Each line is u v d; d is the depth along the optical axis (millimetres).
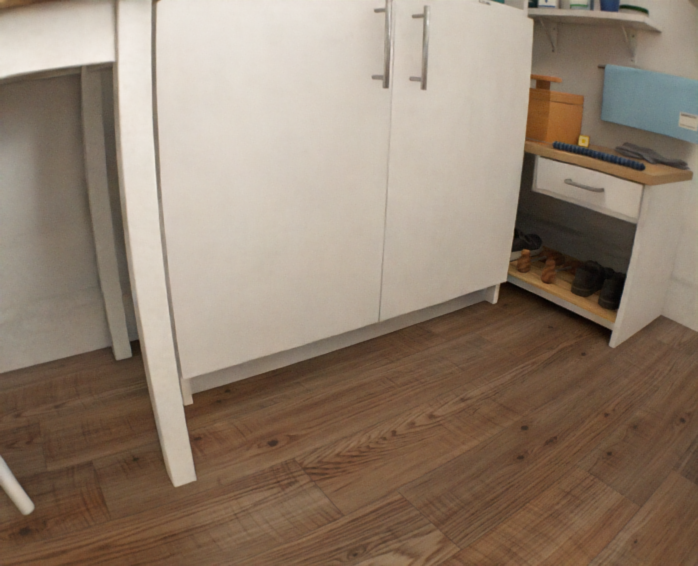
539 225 1680
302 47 797
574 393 991
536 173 1270
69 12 445
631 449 814
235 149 801
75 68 817
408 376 1059
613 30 1259
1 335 955
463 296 1349
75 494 695
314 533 674
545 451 830
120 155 541
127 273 1105
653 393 973
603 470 771
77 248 1018
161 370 659
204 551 629
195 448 830
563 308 1372
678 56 1104
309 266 967
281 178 867
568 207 1539
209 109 751
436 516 704
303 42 794
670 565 553
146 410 917
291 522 692
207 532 662
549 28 1452
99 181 918
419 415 937
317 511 714
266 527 680
